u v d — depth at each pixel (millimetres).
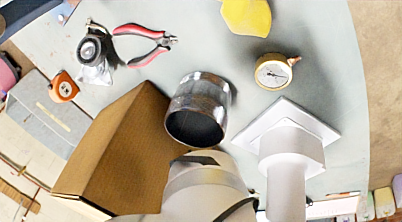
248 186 718
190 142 407
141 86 424
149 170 369
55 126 1351
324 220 2356
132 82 455
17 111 1523
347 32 264
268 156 398
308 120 403
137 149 365
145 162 369
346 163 501
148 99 423
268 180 395
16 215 1283
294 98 386
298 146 384
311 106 389
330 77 330
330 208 748
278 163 394
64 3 325
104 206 280
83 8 334
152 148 392
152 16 327
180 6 304
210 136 409
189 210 123
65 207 1696
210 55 361
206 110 328
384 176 1908
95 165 296
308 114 394
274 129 432
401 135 1398
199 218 115
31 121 1619
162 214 130
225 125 353
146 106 413
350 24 253
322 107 384
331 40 282
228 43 336
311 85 354
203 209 121
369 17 874
